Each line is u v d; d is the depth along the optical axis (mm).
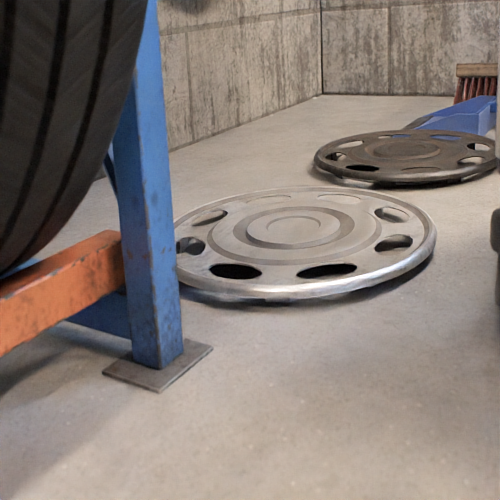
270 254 849
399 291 789
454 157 1236
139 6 469
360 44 2169
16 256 552
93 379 658
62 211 542
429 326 703
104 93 479
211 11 1709
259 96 1942
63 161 485
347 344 682
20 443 570
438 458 509
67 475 526
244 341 706
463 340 670
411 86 2103
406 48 2086
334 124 1783
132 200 622
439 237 942
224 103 1793
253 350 686
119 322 678
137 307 650
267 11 1938
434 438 531
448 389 593
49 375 673
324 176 1298
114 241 668
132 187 618
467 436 530
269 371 646
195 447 545
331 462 514
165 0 1553
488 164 1177
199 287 797
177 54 1607
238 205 1077
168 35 1575
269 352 680
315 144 1572
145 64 596
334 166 1238
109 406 612
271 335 713
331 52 2234
